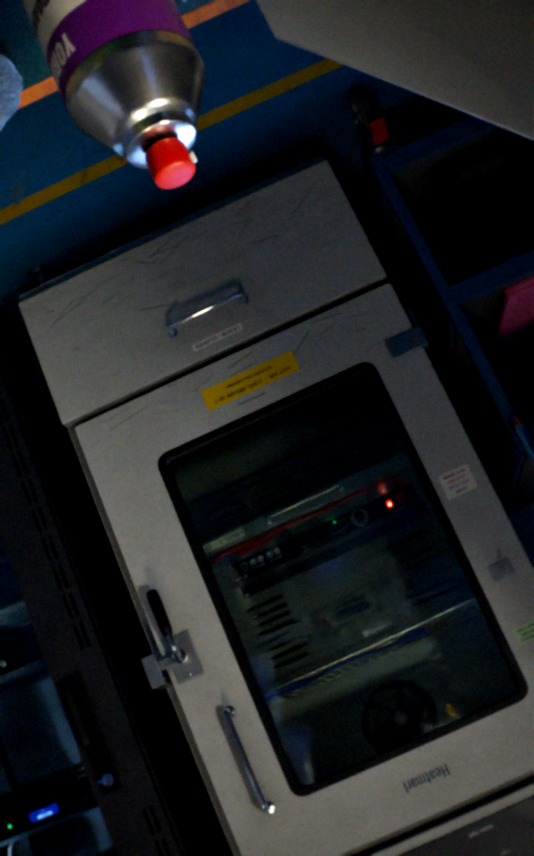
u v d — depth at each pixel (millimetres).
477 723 1881
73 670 1993
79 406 2162
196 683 1978
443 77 589
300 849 1870
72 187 2146
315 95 2196
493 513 1975
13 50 620
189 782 2159
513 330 2337
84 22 445
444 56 592
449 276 2851
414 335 2085
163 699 2268
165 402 2134
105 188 2199
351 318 2119
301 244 2178
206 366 2141
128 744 1940
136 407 2141
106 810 1914
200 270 2198
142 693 2127
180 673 1984
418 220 2478
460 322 2068
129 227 2381
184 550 2049
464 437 2021
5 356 2266
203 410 2117
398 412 2054
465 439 2020
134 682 2107
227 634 1992
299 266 2166
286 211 2203
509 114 577
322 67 2112
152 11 449
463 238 2682
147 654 2313
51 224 2239
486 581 1944
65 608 2027
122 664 2082
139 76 440
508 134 2240
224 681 1971
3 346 2285
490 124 2172
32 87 659
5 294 2423
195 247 2214
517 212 2667
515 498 2562
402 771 1879
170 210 2386
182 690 1979
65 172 2089
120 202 2272
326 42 607
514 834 1818
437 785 1863
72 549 2108
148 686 2197
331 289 2142
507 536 1960
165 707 2253
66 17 450
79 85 446
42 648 2013
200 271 2198
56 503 2146
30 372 2424
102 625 2071
